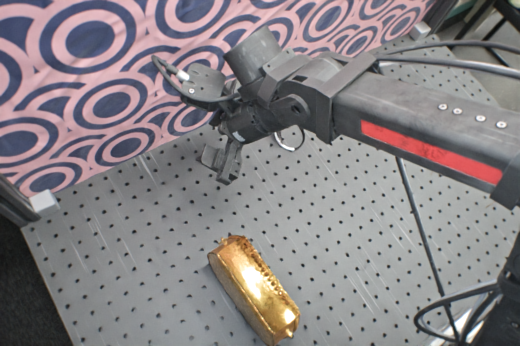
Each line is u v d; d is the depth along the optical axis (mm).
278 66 431
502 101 1903
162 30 460
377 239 688
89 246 607
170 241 630
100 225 622
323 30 672
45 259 596
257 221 666
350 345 611
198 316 592
